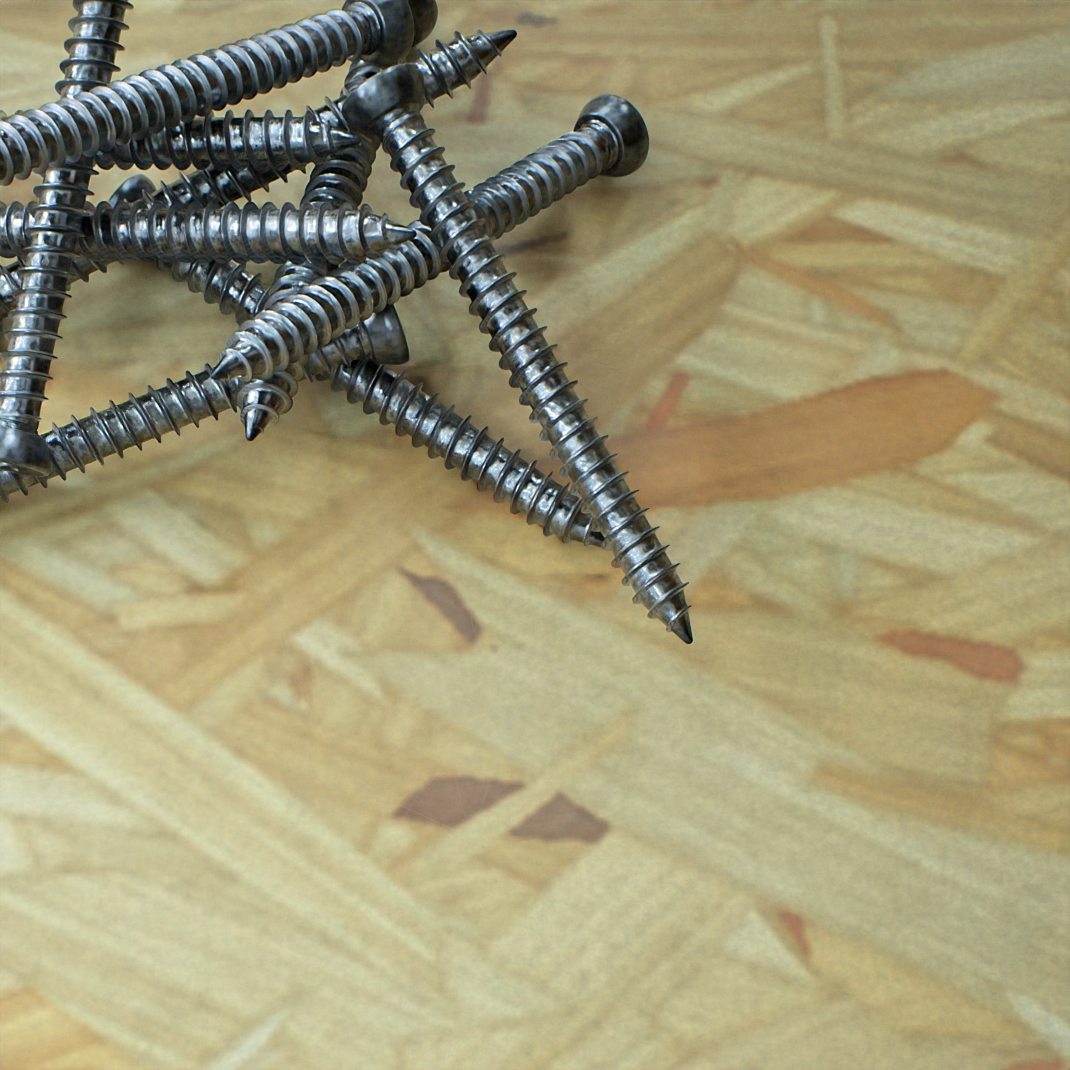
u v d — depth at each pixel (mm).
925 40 394
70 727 355
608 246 381
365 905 347
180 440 369
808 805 353
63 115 338
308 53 361
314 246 341
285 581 363
